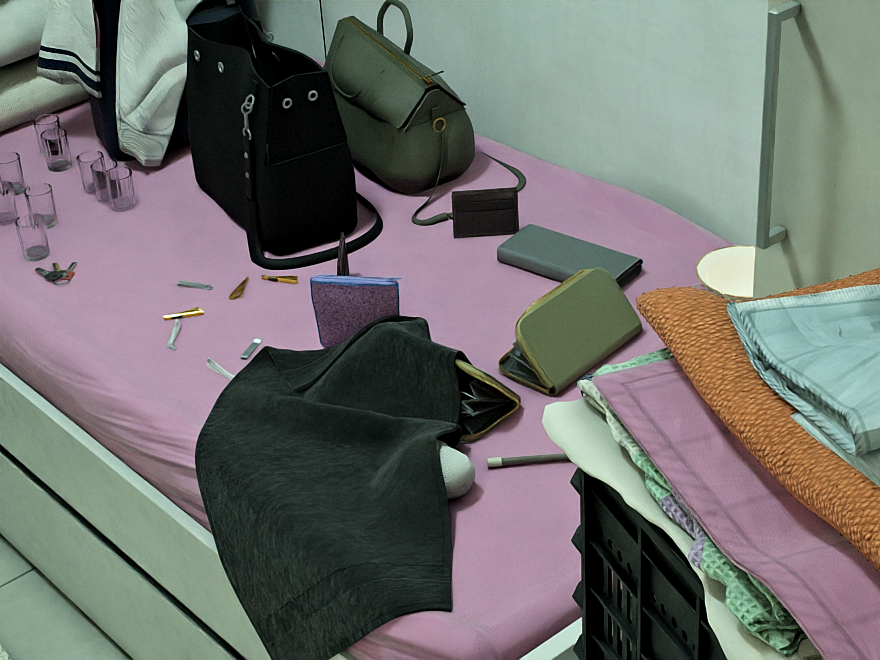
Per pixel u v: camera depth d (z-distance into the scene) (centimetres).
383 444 210.6
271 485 204.3
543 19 272.4
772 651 116.6
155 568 228.8
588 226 256.0
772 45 155.4
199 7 275.9
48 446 242.6
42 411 238.6
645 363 141.6
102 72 274.0
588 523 146.4
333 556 192.8
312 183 249.8
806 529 121.1
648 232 253.2
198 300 244.1
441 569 190.5
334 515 199.3
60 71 280.1
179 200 270.7
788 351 128.5
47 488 255.8
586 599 151.0
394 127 261.8
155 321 239.9
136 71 270.0
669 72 255.0
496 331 232.6
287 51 250.0
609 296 227.2
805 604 111.1
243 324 237.9
